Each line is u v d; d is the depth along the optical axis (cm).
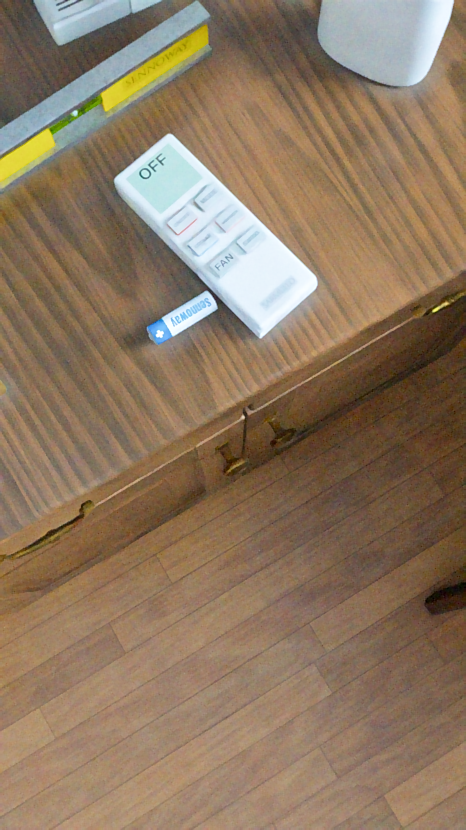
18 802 120.8
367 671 124.8
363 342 72.1
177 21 52.9
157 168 52.7
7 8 57.6
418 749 122.4
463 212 54.4
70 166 55.1
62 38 56.2
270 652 125.3
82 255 53.7
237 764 122.0
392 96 56.2
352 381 94.1
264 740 122.7
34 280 53.4
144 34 57.2
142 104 56.1
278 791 121.2
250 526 129.4
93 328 52.7
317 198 54.6
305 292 51.8
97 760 122.1
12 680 124.5
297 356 52.3
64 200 54.6
